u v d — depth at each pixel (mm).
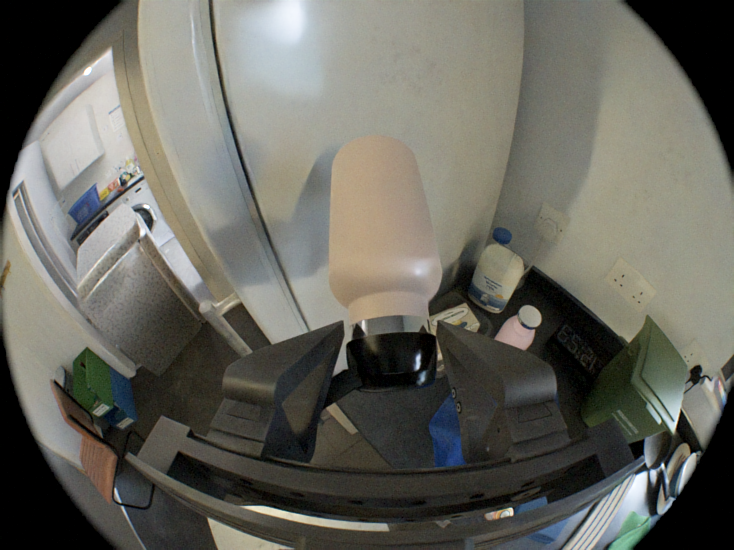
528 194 565
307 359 93
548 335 574
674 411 168
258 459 54
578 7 139
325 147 245
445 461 411
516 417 60
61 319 713
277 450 64
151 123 769
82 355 901
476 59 278
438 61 249
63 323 733
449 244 567
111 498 388
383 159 164
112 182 1737
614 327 484
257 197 232
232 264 253
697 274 204
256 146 198
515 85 374
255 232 255
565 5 160
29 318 413
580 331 567
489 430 70
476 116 363
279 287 322
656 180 249
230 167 196
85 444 519
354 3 145
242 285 277
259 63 148
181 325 1477
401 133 295
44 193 830
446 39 228
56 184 1053
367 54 197
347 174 166
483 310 642
